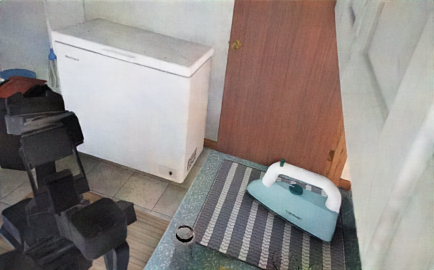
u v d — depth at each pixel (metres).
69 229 0.395
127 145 2.504
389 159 0.180
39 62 3.258
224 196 1.038
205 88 2.561
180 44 2.478
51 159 0.403
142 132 2.412
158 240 1.020
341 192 1.143
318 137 2.514
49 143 0.400
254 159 2.741
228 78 2.519
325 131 2.481
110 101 2.390
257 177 1.144
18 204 1.007
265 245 0.897
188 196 1.022
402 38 0.219
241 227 0.939
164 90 2.216
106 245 0.348
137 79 2.248
